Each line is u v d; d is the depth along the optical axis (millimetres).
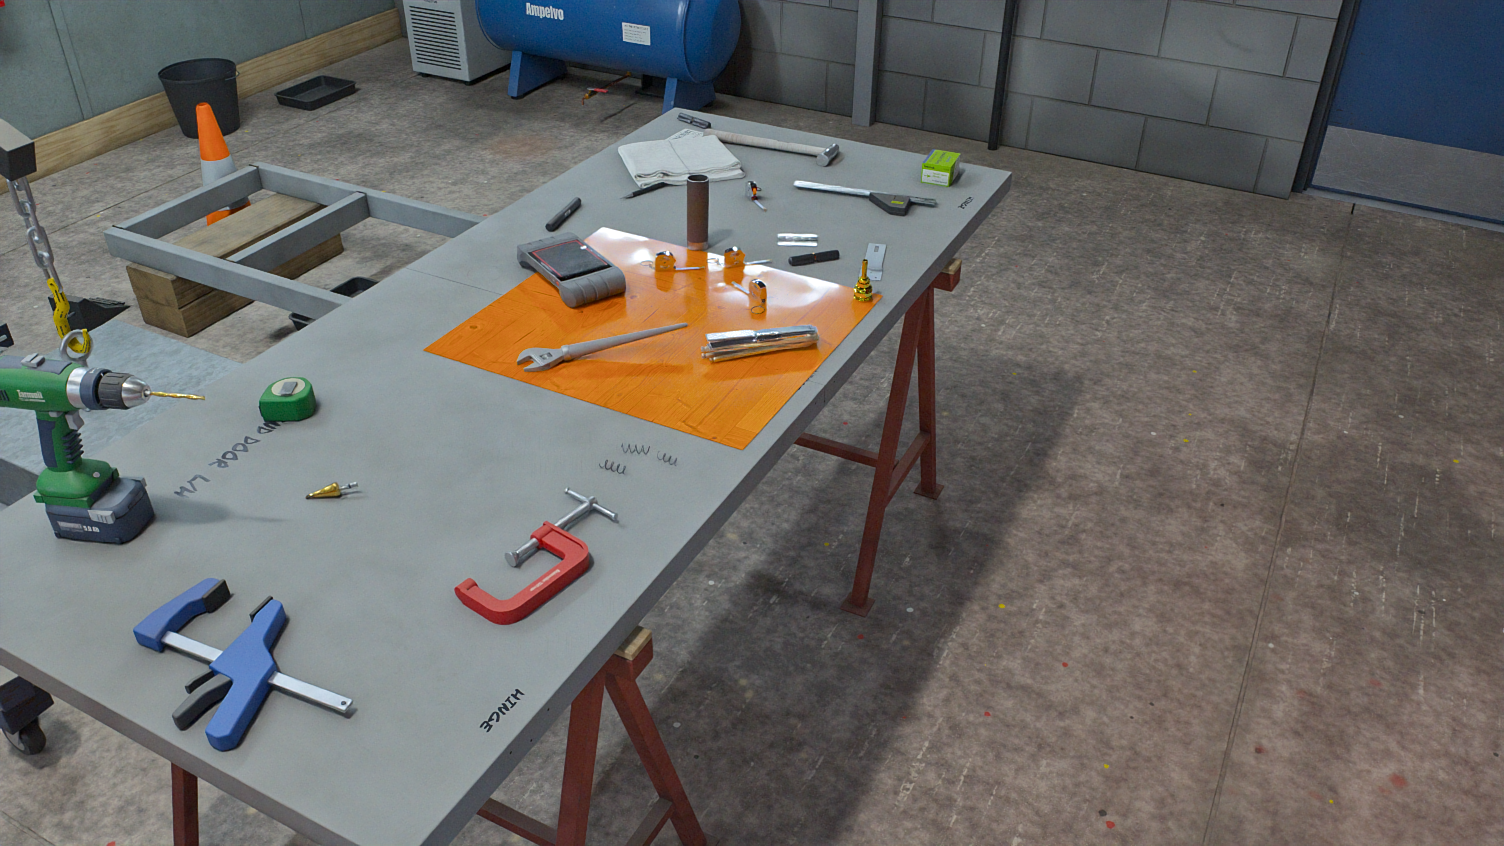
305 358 1913
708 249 2249
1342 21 4100
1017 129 4770
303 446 1710
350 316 2029
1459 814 2120
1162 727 2294
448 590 1459
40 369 1408
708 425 1758
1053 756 2235
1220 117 4372
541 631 1402
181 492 1617
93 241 4061
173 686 1323
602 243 2265
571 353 1895
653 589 1485
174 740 1259
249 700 1276
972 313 3662
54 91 4492
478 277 2150
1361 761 2223
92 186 4460
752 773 2200
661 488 1633
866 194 2444
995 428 3143
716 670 2416
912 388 3303
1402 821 2109
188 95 4729
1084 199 4392
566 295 2038
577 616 1423
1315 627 2524
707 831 2093
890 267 2192
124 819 2097
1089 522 2818
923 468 2832
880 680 2395
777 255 2230
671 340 1964
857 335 1983
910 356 2376
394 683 1331
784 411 1793
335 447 1709
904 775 2198
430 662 1358
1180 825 2105
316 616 1419
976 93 4774
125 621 1408
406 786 1213
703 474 1660
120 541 1520
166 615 1382
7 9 4241
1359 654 2457
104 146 4728
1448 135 4171
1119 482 2949
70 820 2093
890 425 2430
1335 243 4103
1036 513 2845
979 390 3297
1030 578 2652
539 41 5015
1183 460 3028
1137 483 2946
